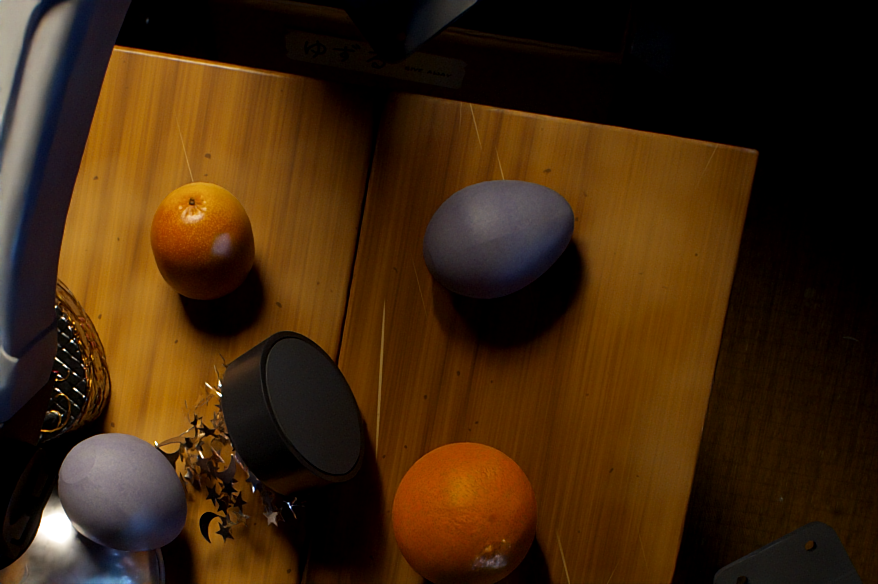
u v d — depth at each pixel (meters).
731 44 1.598
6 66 0.536
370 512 0.977
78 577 0.947
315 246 0.959
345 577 0.983
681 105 1.609
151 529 0.925
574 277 0.950
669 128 1.613
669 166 0.939
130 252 0.968
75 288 0.973
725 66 1.601
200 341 0.971
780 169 1.610
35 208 0.564
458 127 0.944
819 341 1.629
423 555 0.910
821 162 1.606
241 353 0.970
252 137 0.954
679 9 1.466
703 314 0.948
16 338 0.587
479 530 0.895
